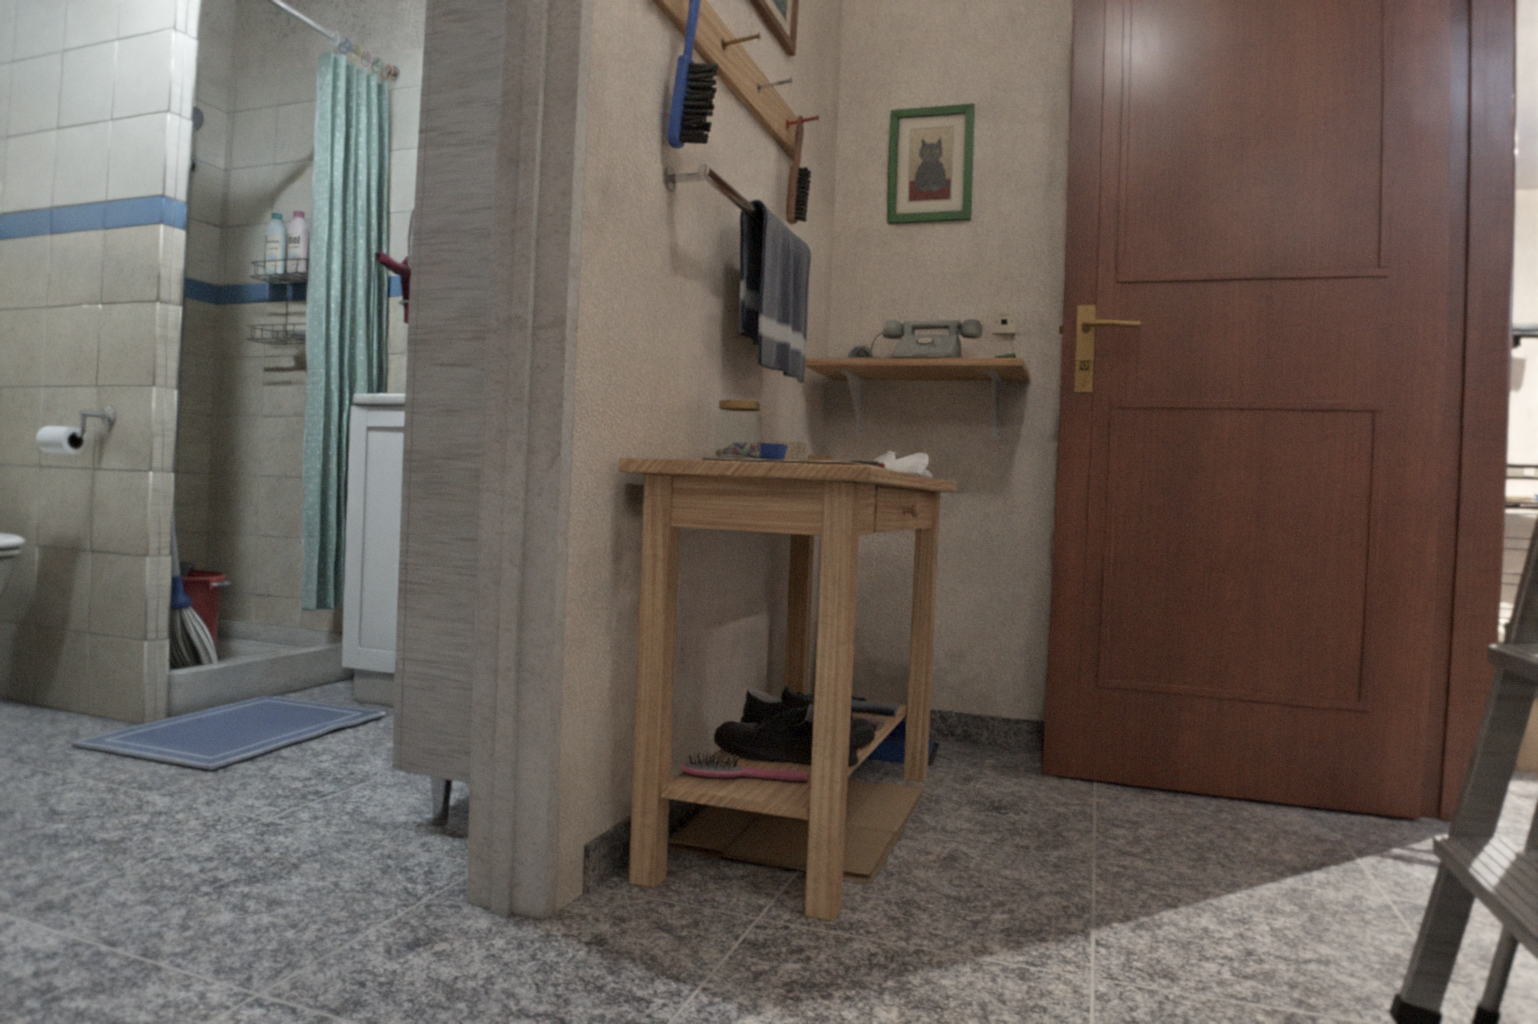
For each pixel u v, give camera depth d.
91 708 2.346
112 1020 1.038
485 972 1.207
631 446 1.562
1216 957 1.323
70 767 1.928
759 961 1.273
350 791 1.890
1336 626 2.001
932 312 2.559
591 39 1.380
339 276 2.897
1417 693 1.946
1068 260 2.198
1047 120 2.465
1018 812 1.938
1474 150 1.938
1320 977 1.267
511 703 1.368
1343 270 1.994
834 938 1.351
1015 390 2.490
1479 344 1.937
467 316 1.663
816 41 2.424
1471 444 1.942
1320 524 2.013
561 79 1.360
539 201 1.371
